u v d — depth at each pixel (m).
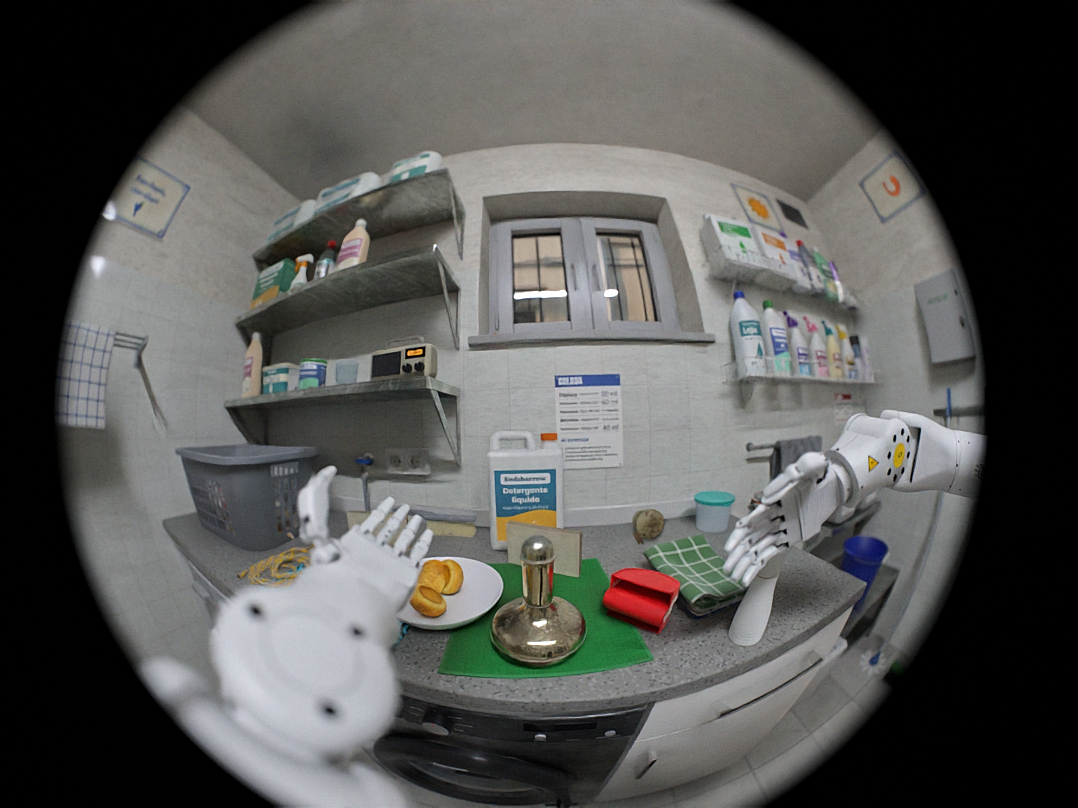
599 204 0.959
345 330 0.943
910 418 0.086
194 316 0.522
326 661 0.055
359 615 0.091
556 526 0.656
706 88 0.369
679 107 0.535
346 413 0.928
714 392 0.802
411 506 0.872
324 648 0.060
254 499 0.458
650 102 0.558
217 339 0.668
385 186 0.672
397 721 0.237
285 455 0.560
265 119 0.310
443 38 0.271
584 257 1.035
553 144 0.901
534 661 0.251
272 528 0.503
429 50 0.319
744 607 0.234
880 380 0.527
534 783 0.163
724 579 0.349
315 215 0.706
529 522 0.658
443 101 0.606
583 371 0.849
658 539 0.649
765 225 0.779
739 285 0.790
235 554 0.394
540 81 0.533
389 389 0.634
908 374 0.349
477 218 0.916
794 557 0.360
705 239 0.766
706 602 0.303
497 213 1.037
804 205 0.742
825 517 0.163
